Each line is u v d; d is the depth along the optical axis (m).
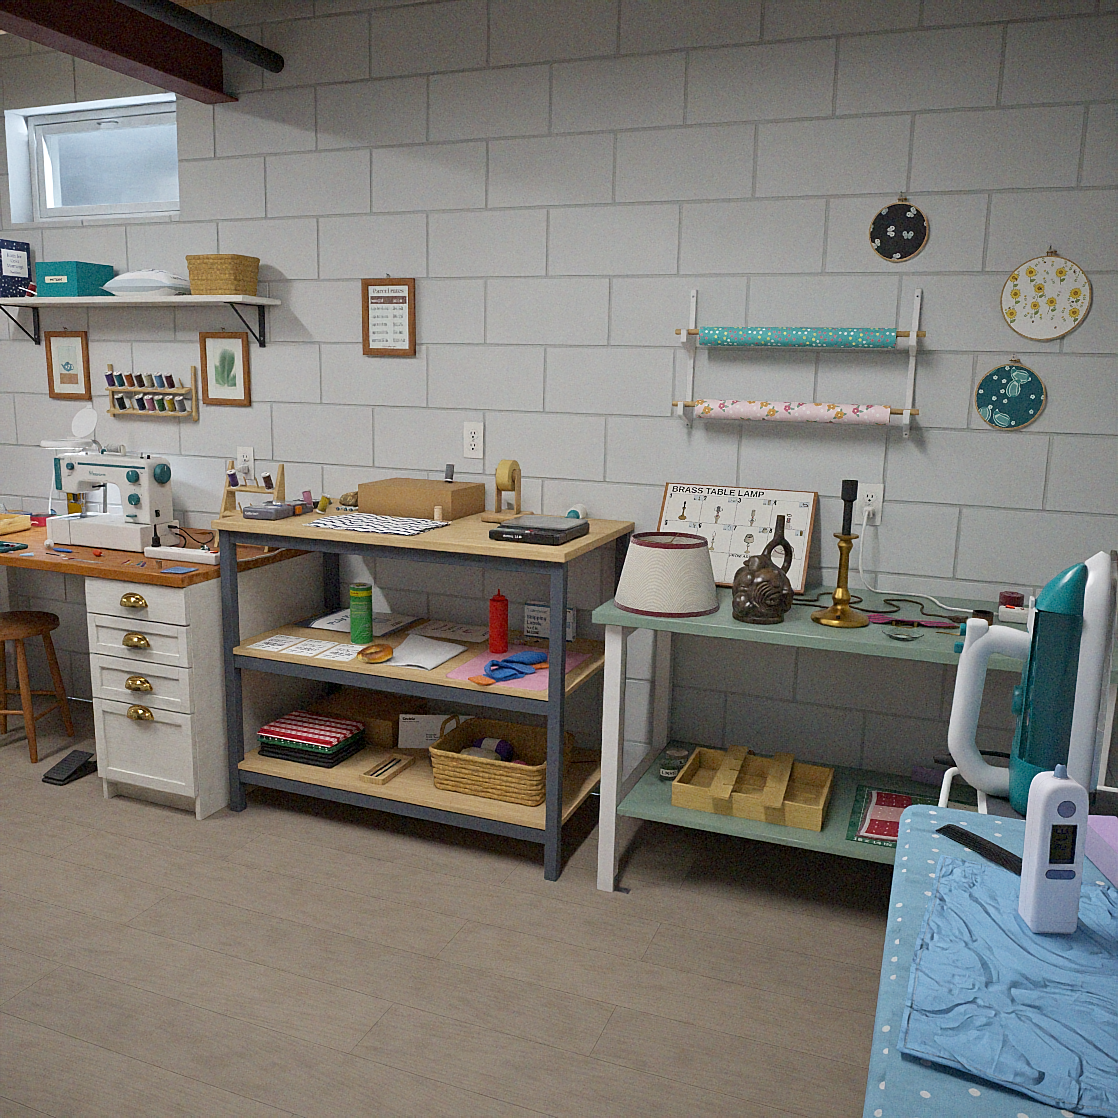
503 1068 1.947
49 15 2.657
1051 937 0.809
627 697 3.134
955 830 0.997
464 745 3.039
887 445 2.733
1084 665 1.030
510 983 2.220
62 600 3.957
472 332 3.121
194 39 3.160
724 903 2.578
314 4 3.137
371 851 2.812
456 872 2.706
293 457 3.441
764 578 2.366
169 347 3.556
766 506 2.830
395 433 3.280
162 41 3.036
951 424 2.661
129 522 3.187
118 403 3.610
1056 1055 0.657
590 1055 1.990
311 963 2.276
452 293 3.124
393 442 3.288
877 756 2.879
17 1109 1.801
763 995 2.196
